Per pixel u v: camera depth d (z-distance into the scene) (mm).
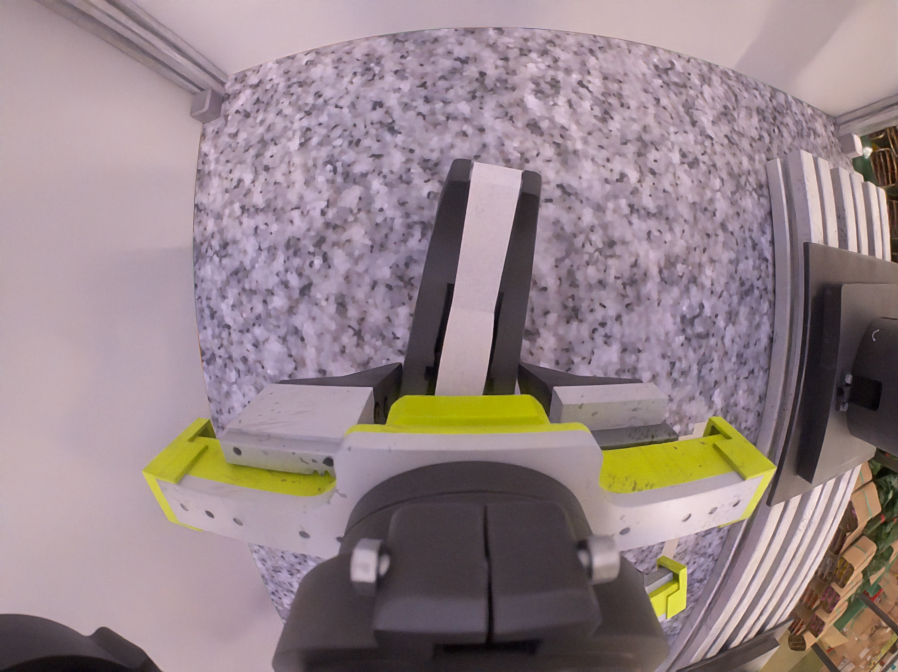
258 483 75
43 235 82
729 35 121
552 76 172
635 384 103
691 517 69
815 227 133
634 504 67
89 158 100
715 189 174
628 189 179
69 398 99
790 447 147
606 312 190
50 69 55
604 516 67
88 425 109
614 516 67
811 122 153
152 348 163
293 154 188
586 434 63
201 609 154
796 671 577
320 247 195
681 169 174
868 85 81
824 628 505
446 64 175
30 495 65
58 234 91
